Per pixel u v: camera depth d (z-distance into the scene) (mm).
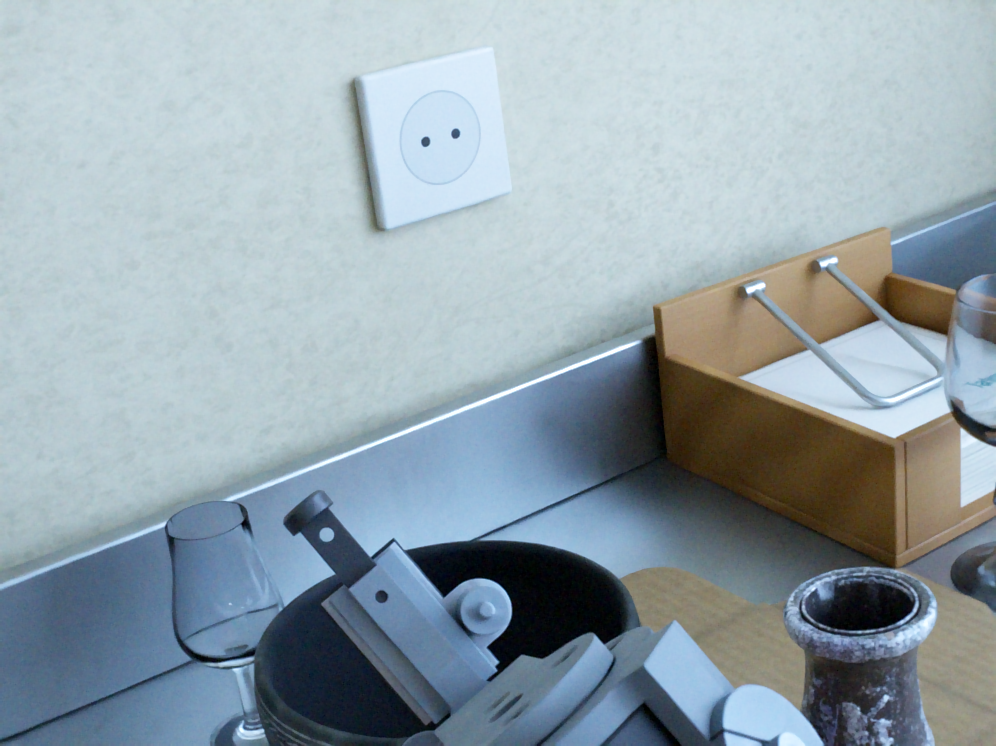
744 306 877
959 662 642
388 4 753
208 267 730
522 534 821
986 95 1048
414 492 790
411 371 813
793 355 898
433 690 356
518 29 802
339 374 787
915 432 715
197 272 727
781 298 891
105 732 683
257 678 540
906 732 535
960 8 1011
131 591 706
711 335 868
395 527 788
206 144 714
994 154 1068
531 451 829
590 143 848
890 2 967
